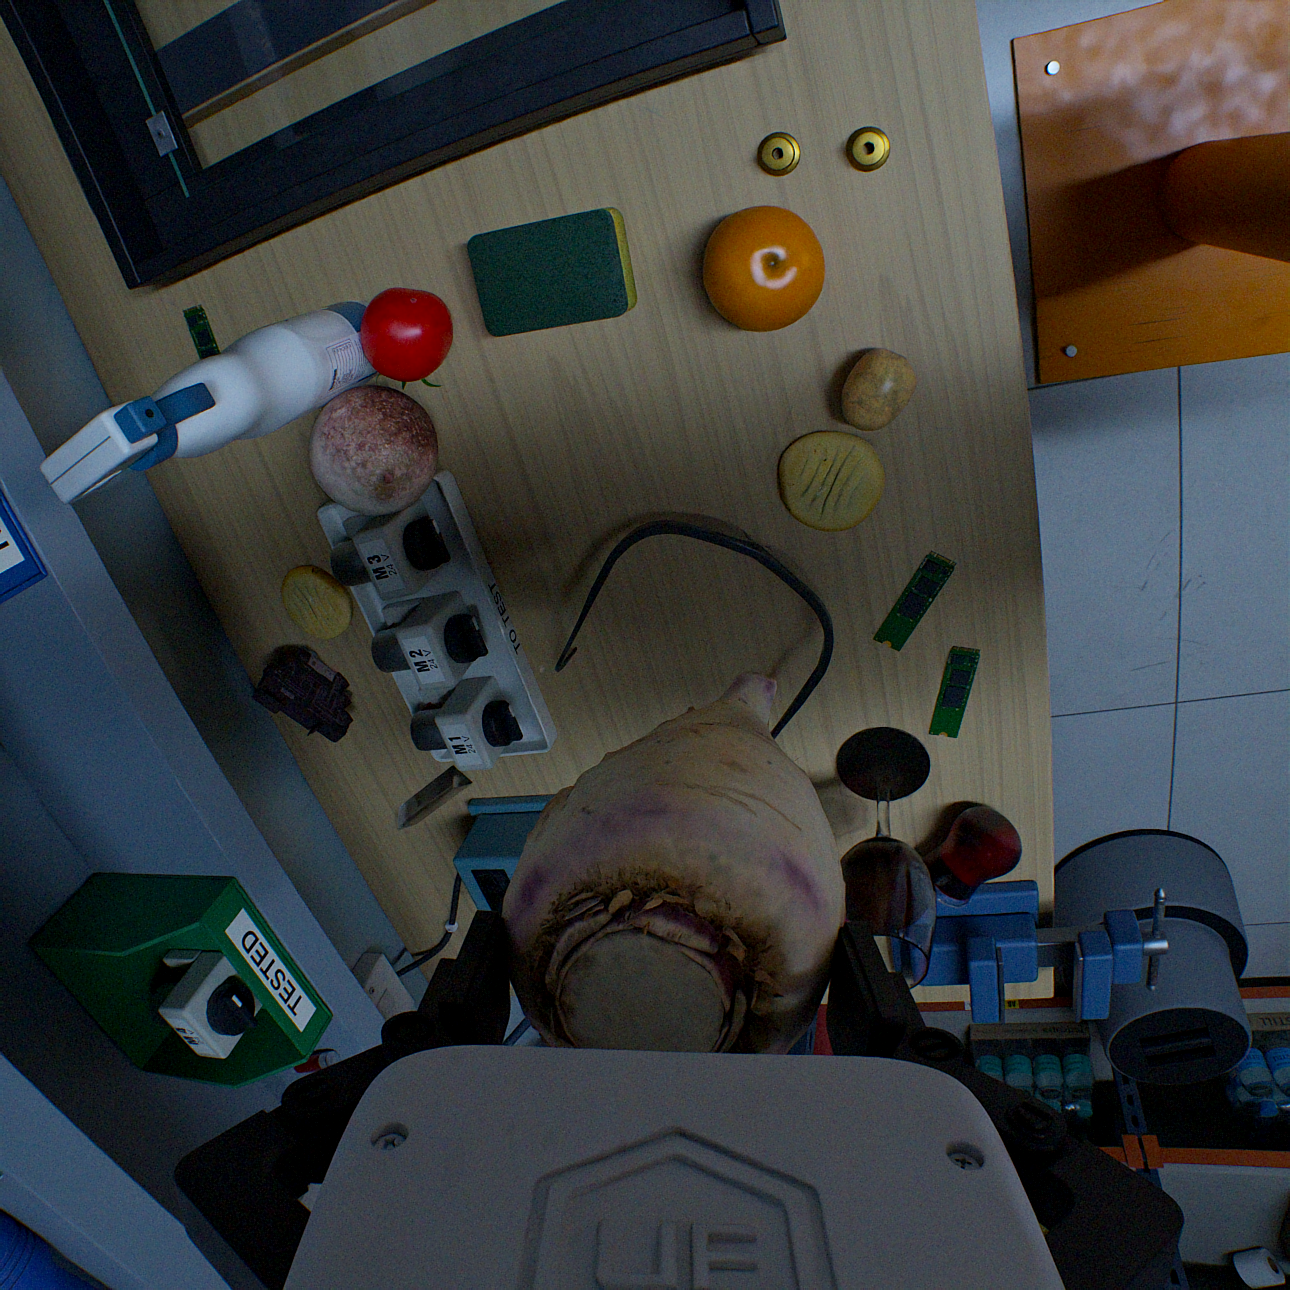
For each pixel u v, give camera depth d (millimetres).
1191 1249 1591
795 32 421
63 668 477
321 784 834
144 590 696
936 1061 146
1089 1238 114
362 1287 87
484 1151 108
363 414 522
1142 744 1565
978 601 566
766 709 265
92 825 561
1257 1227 1498
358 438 518
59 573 435
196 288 587
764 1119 114
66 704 495
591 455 582
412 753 776
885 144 437
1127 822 1664
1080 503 1368
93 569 456
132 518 691
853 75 426
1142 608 1430
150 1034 608
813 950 176
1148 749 1567
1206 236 985
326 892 863
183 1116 631
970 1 394
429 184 511
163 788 511
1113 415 1282
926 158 438
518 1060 127
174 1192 608
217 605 745
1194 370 1214
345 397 533
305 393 487
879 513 553
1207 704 1488
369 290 558
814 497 545
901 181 448
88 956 572
